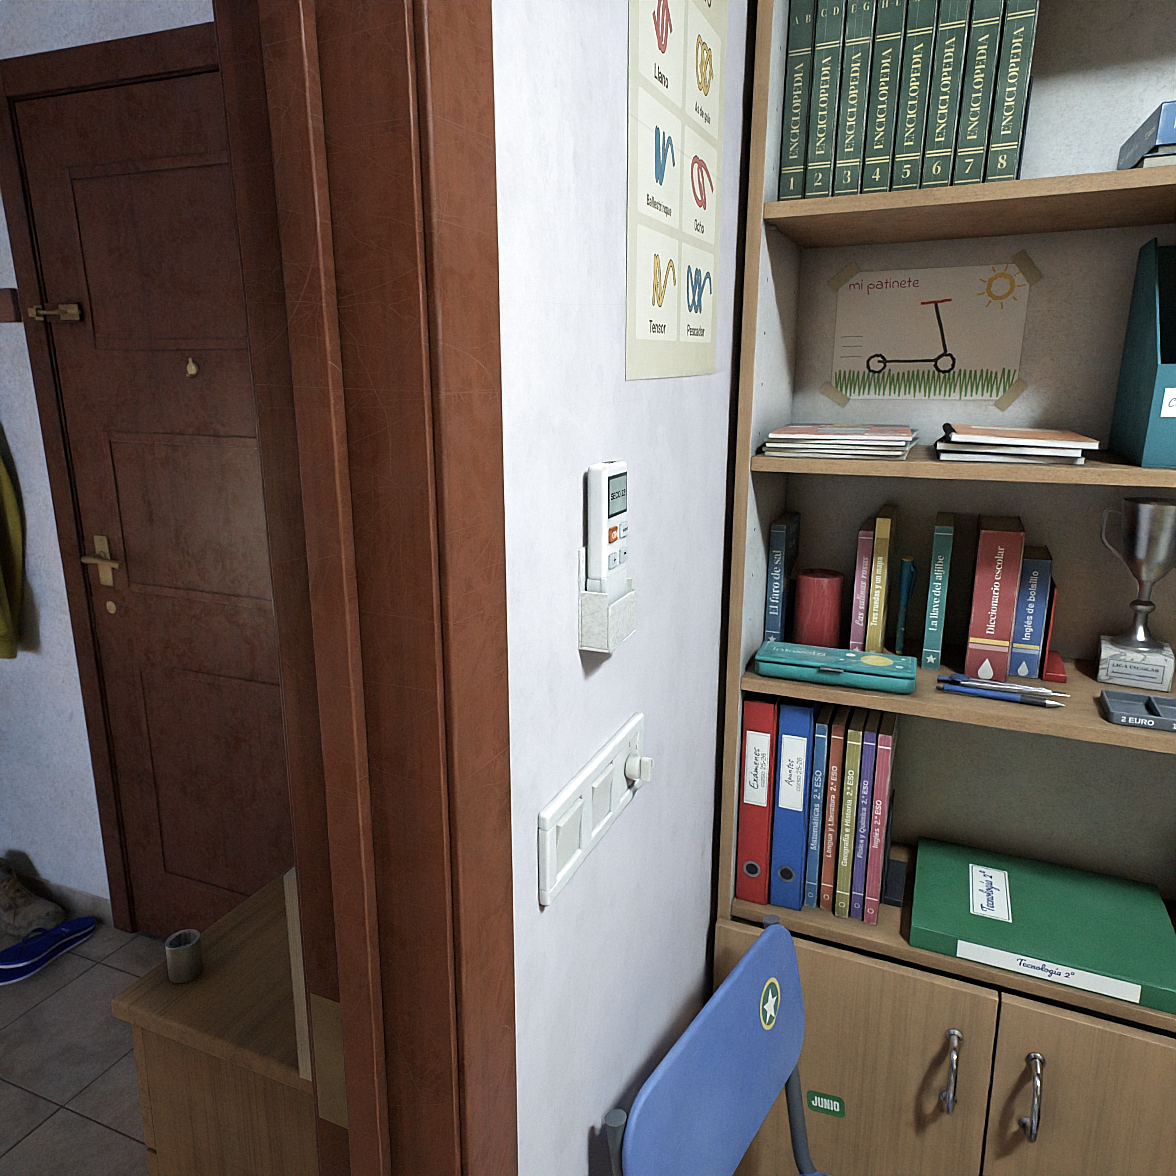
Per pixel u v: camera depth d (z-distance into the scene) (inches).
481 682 21.30
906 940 45.92
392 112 17.31
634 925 36.47
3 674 91.78
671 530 36.06
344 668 20.45
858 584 47.46
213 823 83.92
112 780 88.10
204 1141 35.84
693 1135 35.10
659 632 35.86
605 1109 35.08
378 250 18.12
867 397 50.21
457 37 17.83
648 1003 39.62
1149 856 49.75
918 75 38.88
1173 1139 41.16
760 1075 40.20
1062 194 35.50
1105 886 48.87
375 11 16.98
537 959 27.15
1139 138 38.13
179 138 67.54
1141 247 42.99
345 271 18.56
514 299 21.74
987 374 47.52
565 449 25.44
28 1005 82.40
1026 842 52.27
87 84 69.49
